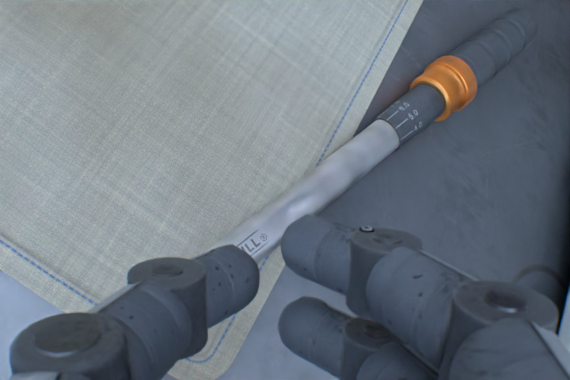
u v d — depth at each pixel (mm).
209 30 203
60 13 178
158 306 92
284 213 183
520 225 261
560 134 294
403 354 98
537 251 263
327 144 215
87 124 175
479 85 236
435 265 86
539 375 52
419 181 237
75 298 162
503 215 257
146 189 180
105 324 80
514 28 252
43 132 168
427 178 239
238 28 209
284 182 203
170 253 179
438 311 77
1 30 167
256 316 187
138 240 175
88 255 166
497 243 251
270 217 181
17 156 162
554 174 283
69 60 176
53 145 168
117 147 178
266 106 207
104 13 185
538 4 316
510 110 276
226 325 182
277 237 180
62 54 176
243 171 197
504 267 250
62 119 171
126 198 176
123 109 182
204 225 186
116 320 83
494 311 69
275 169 203
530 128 281
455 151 251
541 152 281
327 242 107
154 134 185
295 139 209
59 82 173
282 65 214
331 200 195
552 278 265
